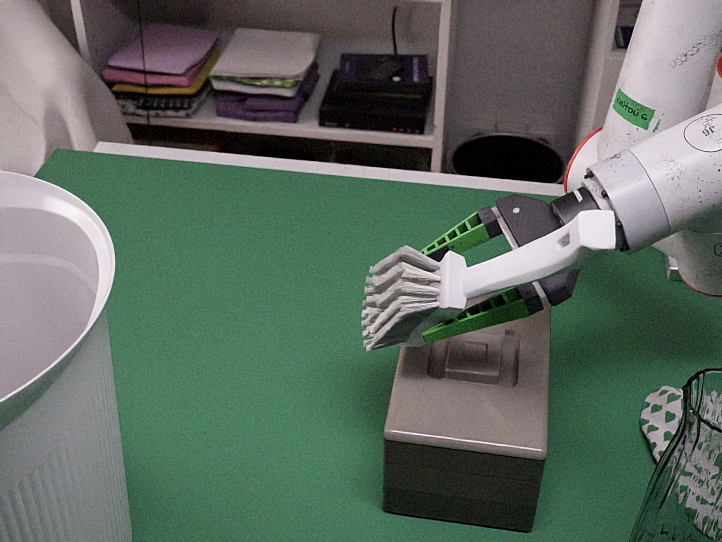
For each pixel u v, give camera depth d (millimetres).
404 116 2060
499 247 1167
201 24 2278
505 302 774
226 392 977
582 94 2176
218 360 1013
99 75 2117
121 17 2209
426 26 2198
